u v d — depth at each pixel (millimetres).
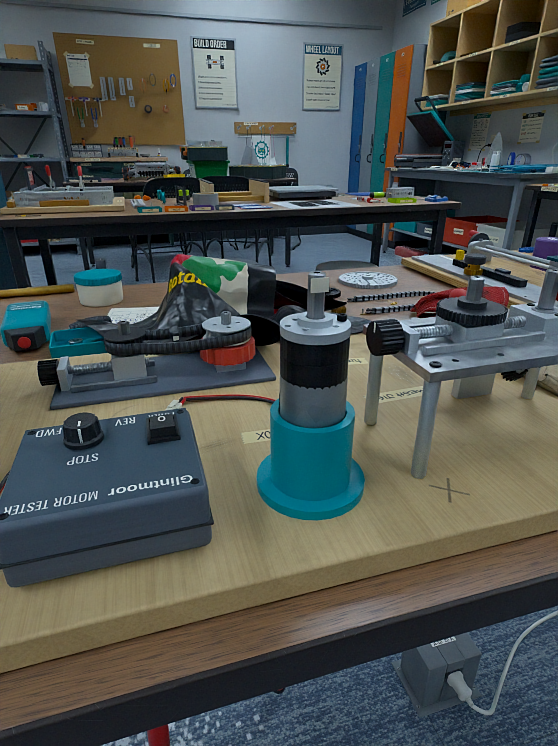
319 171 5616
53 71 4502
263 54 4958
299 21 4912
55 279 2223
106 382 383
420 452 274
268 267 562
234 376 404
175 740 828
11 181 4792
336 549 232
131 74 4692
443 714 863
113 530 209
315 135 5435
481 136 4132
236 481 281
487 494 269
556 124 3416
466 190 4398
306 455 243
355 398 375
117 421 267
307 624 215
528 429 332
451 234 3852
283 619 218
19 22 4323
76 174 4653
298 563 224
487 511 256
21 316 544
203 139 5128
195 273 546
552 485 276
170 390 381
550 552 253
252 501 264
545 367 459
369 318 611
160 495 210
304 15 4919
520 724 849
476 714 864
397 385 395
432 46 4184
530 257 741
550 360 265
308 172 5585
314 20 4962
